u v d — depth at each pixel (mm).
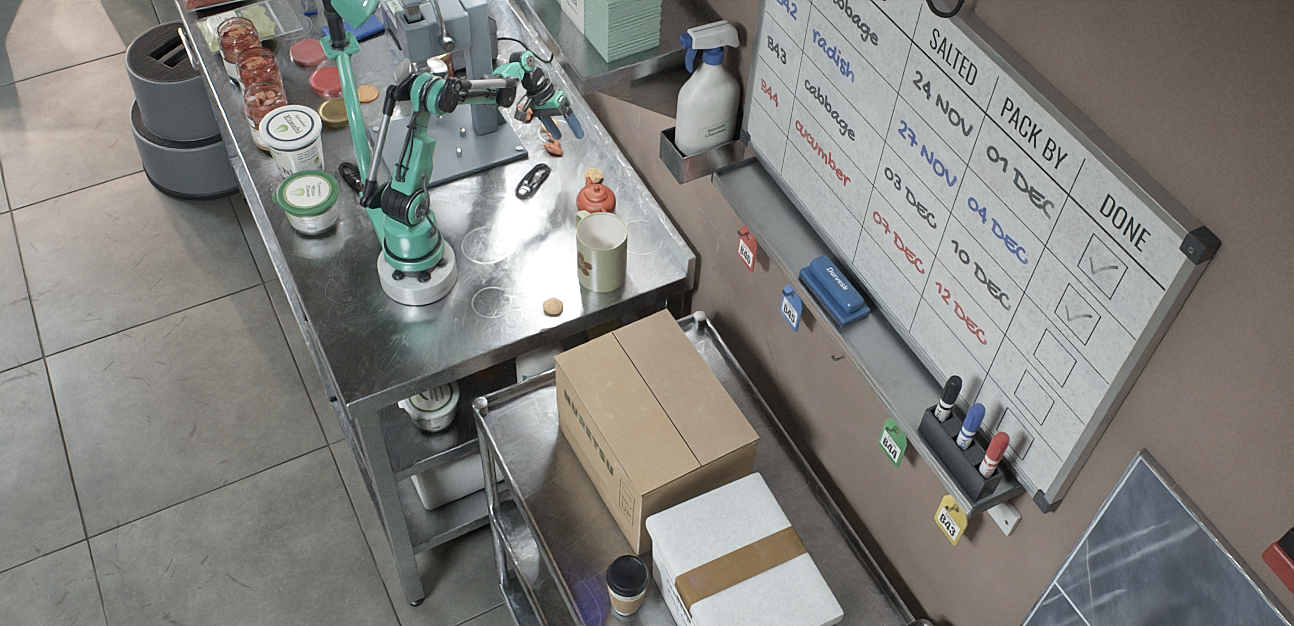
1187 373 1167
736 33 1732
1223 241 1067
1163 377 1200
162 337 3157
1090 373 1277
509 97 2149
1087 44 1138
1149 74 1080
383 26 2662
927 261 1493
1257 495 1134
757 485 1788
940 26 1308
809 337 1923
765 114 1759
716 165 1895
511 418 2047
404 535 2440
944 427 1475
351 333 2113
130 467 2898
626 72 1789
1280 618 1147
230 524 2812
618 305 2194
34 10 4027
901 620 1839
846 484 1990
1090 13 1121
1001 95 1254
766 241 1718
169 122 3310
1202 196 1072
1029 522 1519
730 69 1852
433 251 2112
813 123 1637
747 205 1778
